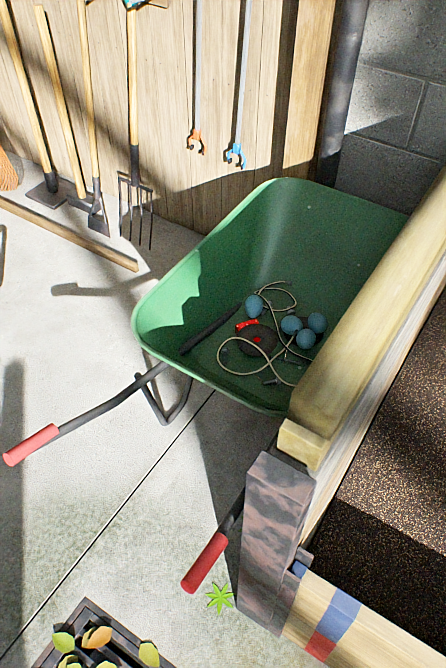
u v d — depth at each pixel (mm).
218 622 1463
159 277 2325
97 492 1699
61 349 2069
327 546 1412
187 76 1960
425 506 1368
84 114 2399
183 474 1739
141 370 2006
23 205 2648
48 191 2683
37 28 2216
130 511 1660
